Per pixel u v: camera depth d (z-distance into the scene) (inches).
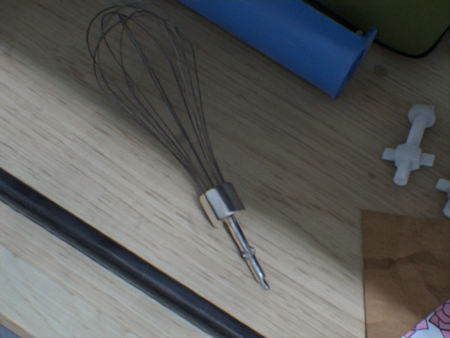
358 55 20.94
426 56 23.59
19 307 17.36
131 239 18.81
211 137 20.78
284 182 20.68
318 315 19.08
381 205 21.11
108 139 19.97
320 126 21.87
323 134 21.76
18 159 19.07
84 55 21.02
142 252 18.72
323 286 19.50
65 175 19.18
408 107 23.02
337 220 20.53
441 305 19.99
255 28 21.14
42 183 18.93
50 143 19.50
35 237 18.23
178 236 19.16
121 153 19.87
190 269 18.82
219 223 19.13
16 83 20.08
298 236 20.00
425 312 19.81
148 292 17.92
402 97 23.15
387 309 19.56
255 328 18.51
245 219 19.85
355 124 22.22
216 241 19.35
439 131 22.87
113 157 19.76
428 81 23.72
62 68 20.65
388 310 19.56
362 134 22.11
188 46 22.05
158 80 21.24
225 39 22.51
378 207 21.05
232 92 21.67
